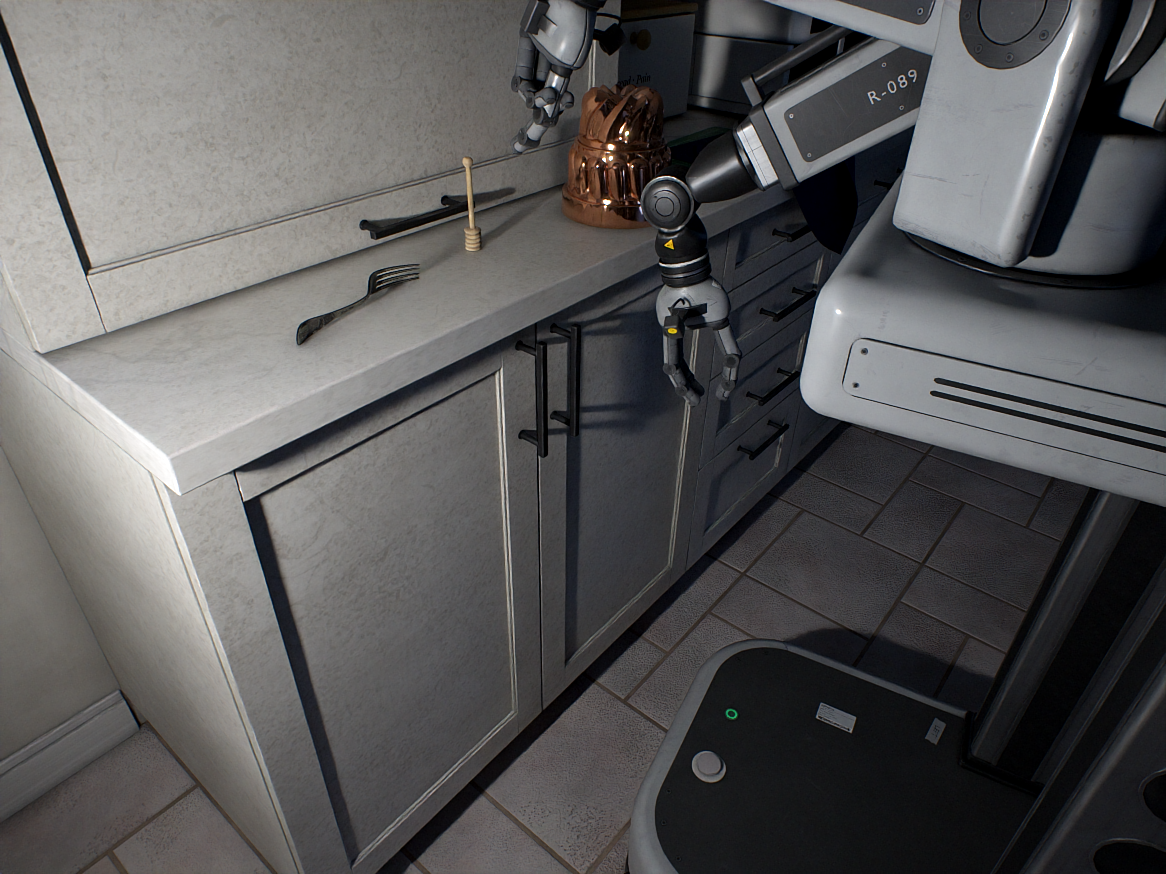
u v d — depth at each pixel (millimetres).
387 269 840
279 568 772
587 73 1138
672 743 1130
